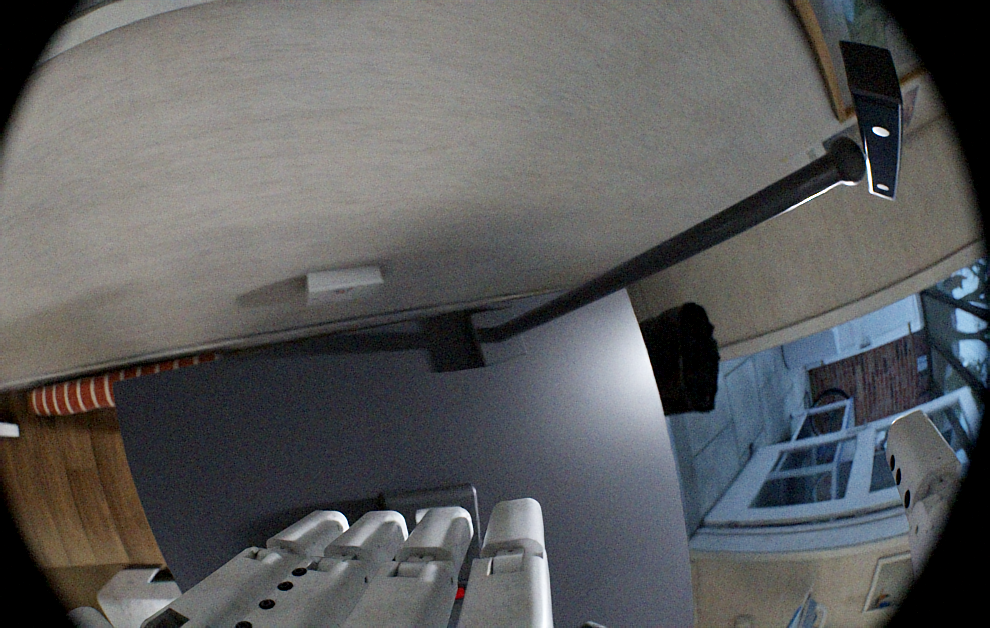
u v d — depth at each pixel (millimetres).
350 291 718
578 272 1330
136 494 666
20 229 145
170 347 788
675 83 367
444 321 430
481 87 337
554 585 394
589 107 406
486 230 730
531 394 456
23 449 375
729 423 2066
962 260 309
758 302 1224
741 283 1282
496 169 513
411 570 65
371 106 321
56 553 319
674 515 522
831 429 2842
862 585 538
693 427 1848
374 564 76
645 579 460
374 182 458
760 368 2511
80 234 249
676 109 428
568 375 491
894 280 654
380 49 252
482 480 397
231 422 295
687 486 1714
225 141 280
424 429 385
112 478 629
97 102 132
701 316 1091
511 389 446
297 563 72
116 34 92
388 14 217
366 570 70
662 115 441
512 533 76
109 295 411
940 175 336
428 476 372
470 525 97
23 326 275
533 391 459
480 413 419
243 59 201
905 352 2029
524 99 371
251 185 366
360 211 520
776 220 1093
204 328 754
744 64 317
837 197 829
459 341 432
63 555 344
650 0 230
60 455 508
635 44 296
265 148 319
